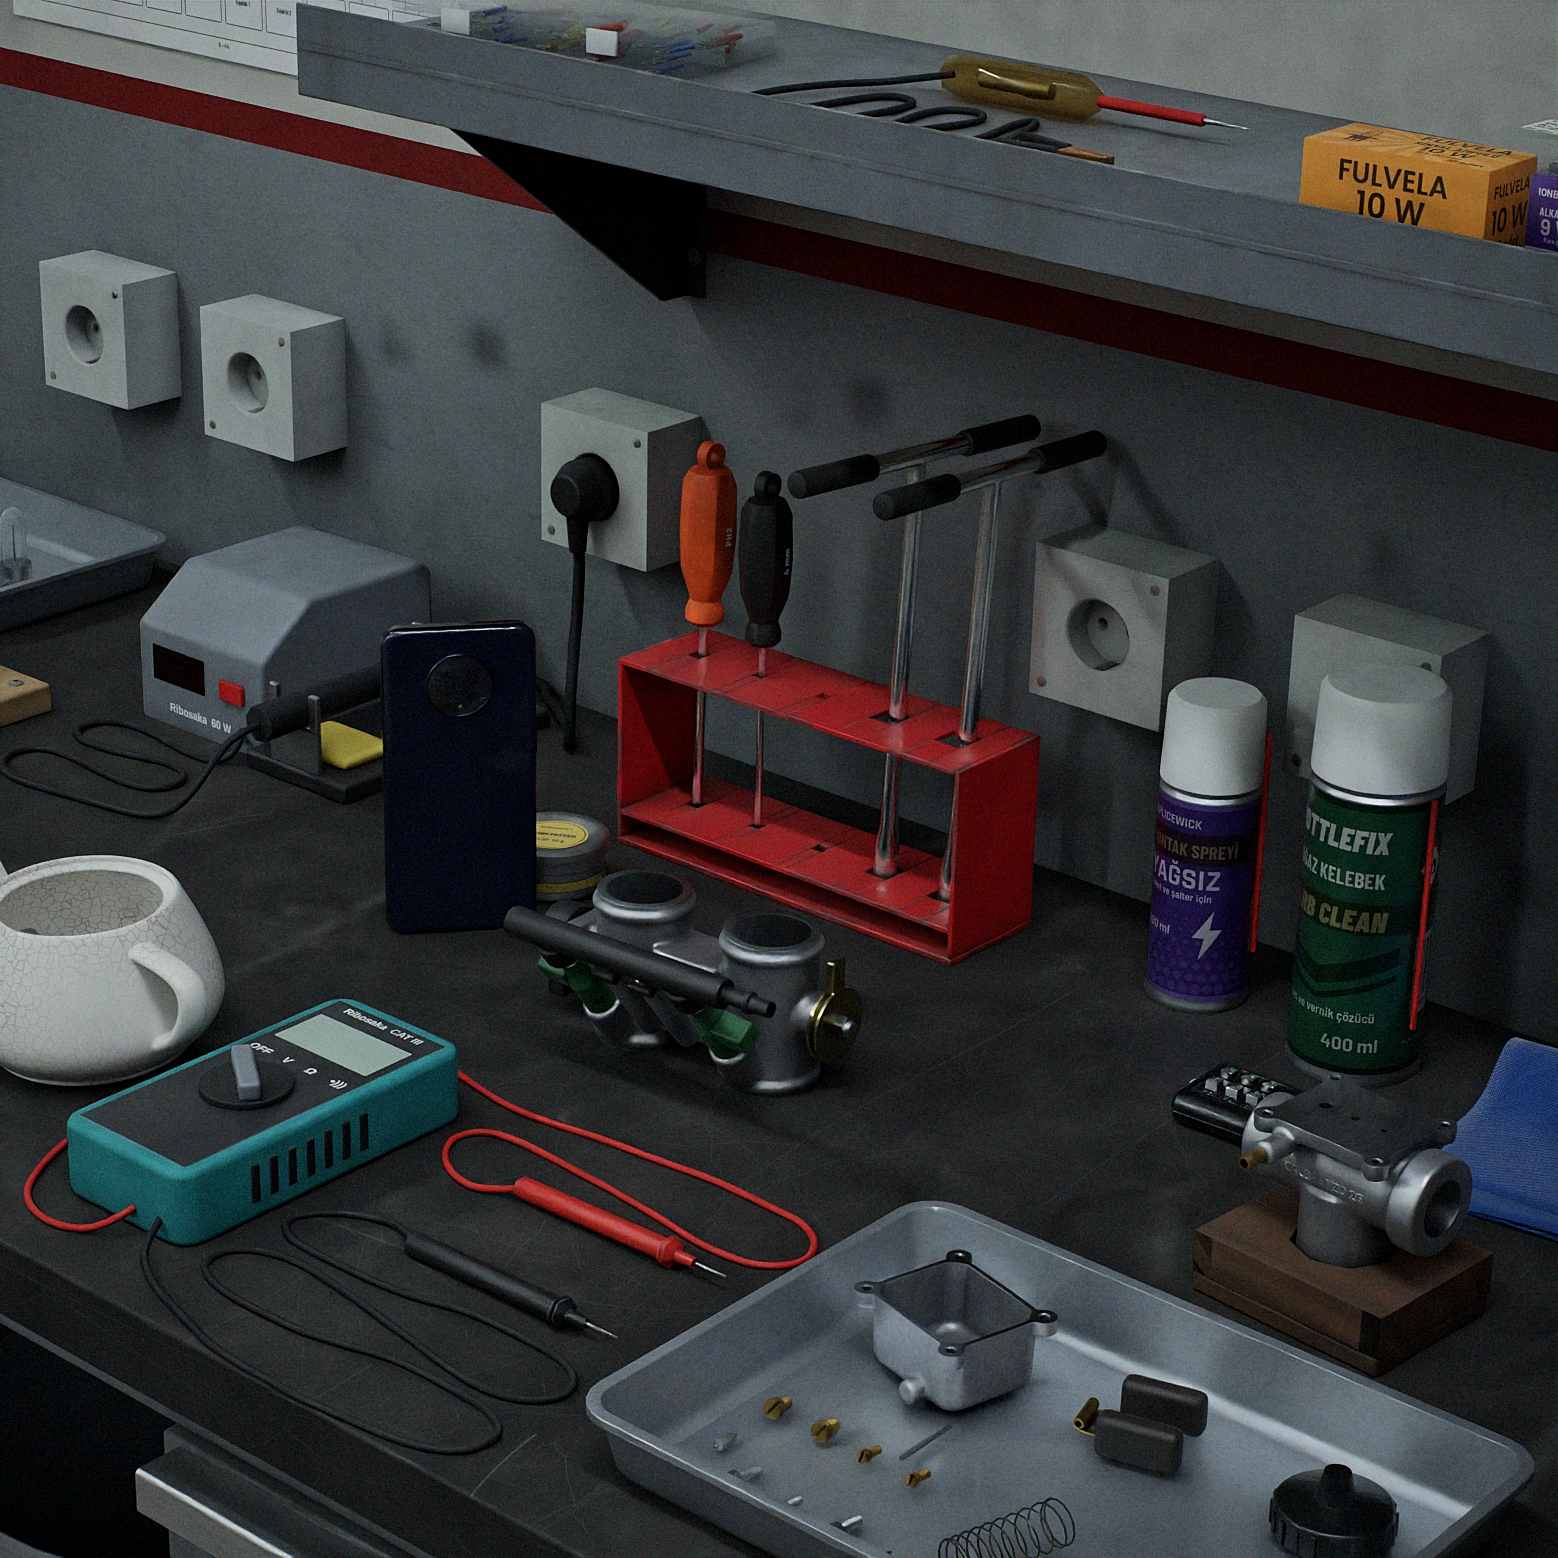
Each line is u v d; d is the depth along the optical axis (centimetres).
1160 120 172.1
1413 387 175.2
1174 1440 141.7
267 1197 160.5
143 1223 158.8
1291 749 180.4
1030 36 184.4
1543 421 171.0
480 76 177.3
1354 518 179.6
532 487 218.0
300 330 222.3
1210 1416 147.1
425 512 225.0
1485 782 178.9
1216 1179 165.9
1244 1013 182.1
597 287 209.7
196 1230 157.7
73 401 245.5
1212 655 187.8
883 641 202.7
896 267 194.5
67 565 241.0
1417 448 176.0
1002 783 185.5
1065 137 168.1
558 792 206.8
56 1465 210.0
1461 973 183.0
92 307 233.8
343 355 225.7
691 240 203.4
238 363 227.2
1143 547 187.0
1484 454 173.6
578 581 209.0
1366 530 179.3
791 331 200.7
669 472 206.3
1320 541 181.3
